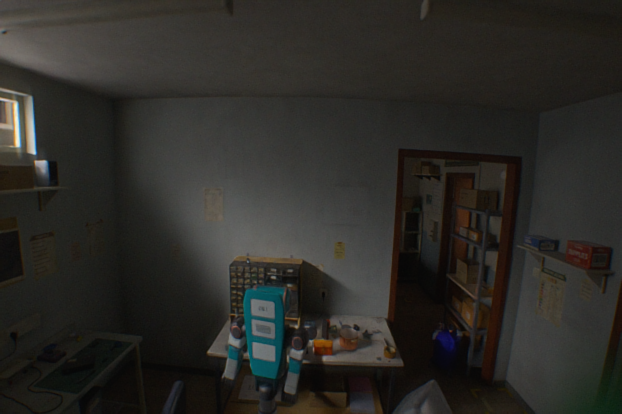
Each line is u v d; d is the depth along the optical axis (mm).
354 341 2295
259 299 1536
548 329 2404
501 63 1563
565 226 2268
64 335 2151
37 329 1940
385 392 2910
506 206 2782
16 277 1637
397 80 2036
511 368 2881
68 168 2208
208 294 2927
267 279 2634
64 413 1468
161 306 2966
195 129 2711
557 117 2363
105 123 2615
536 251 2314
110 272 2763
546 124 2499
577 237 2141
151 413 2470
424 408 1587
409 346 3747
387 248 2804
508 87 1961
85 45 1453
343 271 2848
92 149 2467
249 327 1584
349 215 2773
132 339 2199
